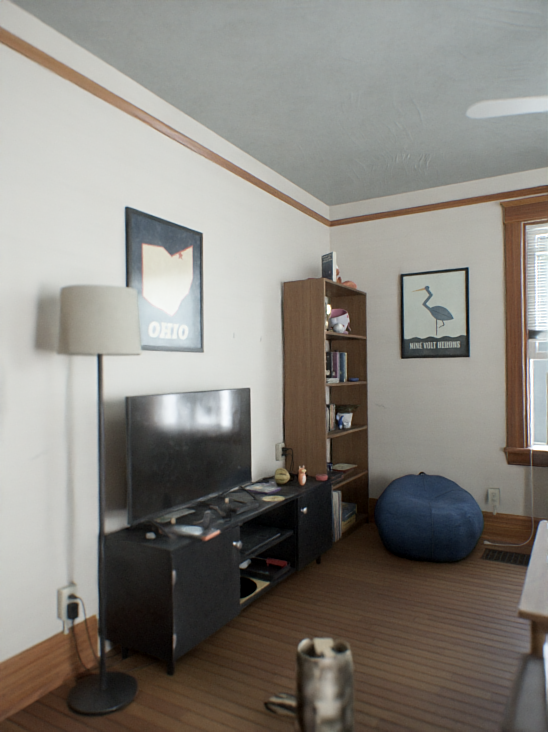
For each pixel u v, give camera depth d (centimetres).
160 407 226.4
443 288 384.9
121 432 233.9
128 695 191.8
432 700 189.8
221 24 203.9
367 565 321.5
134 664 215.3
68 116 211.4
